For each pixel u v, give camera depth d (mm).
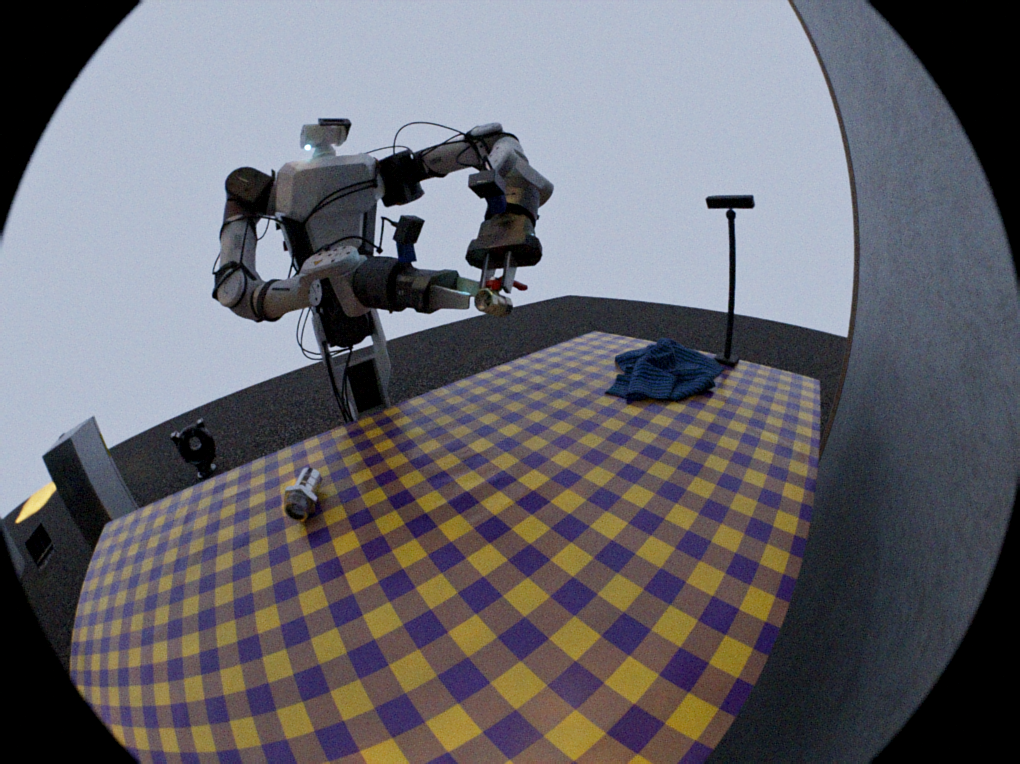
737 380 591
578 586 253
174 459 1987
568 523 330
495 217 466
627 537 297
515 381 728
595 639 200
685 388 563
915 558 75
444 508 373
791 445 360
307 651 186
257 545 302
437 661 193
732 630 168
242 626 190
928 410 125
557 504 360
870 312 413
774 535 239
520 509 360
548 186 526
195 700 84
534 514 350
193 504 360
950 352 82
